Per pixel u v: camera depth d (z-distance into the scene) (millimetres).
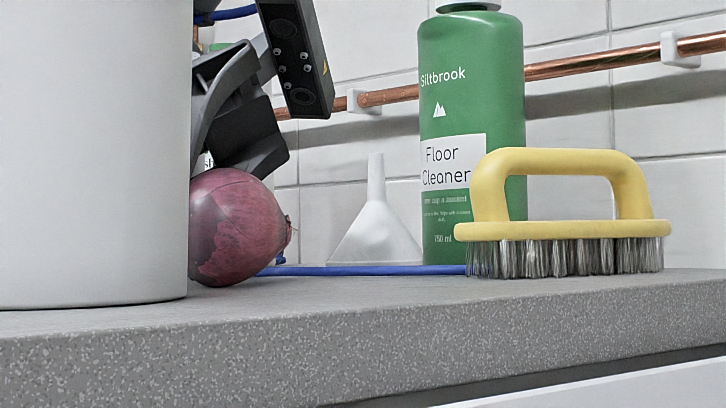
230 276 621
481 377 477
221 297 529
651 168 816
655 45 777
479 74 761
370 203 907
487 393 494
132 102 477
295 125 1151
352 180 1080
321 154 1117
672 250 802
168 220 497
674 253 801
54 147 459
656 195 813
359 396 429
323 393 416
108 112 469
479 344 477
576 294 525
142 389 364
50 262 458
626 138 833
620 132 837
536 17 901
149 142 485
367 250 878
